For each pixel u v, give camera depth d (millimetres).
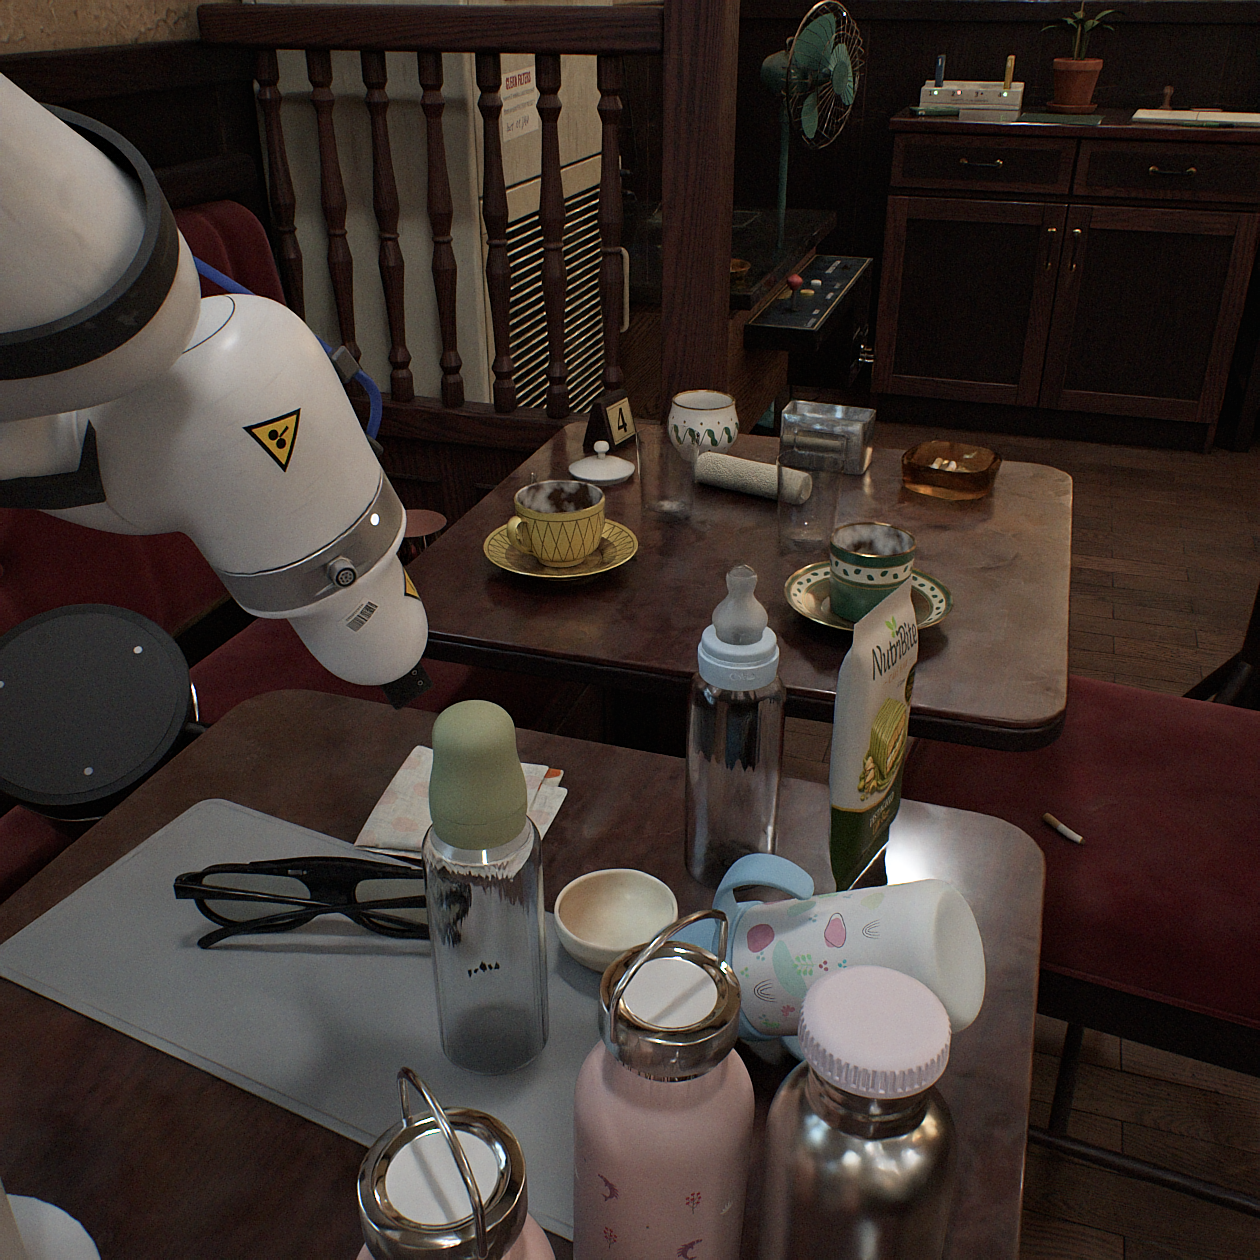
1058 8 3320
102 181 359
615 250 1547
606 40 1420
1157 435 3345
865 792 726
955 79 3483
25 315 349
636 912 732
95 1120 618
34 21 1356
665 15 1385
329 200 1631
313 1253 554
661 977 474
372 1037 664
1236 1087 1447
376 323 1809
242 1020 675
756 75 3640
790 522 1281
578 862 796
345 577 475
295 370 445
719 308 1530
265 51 1572
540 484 1190
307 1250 556
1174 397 3268
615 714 1858
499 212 1569
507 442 1695
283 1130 613
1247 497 3048
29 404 381
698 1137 464
